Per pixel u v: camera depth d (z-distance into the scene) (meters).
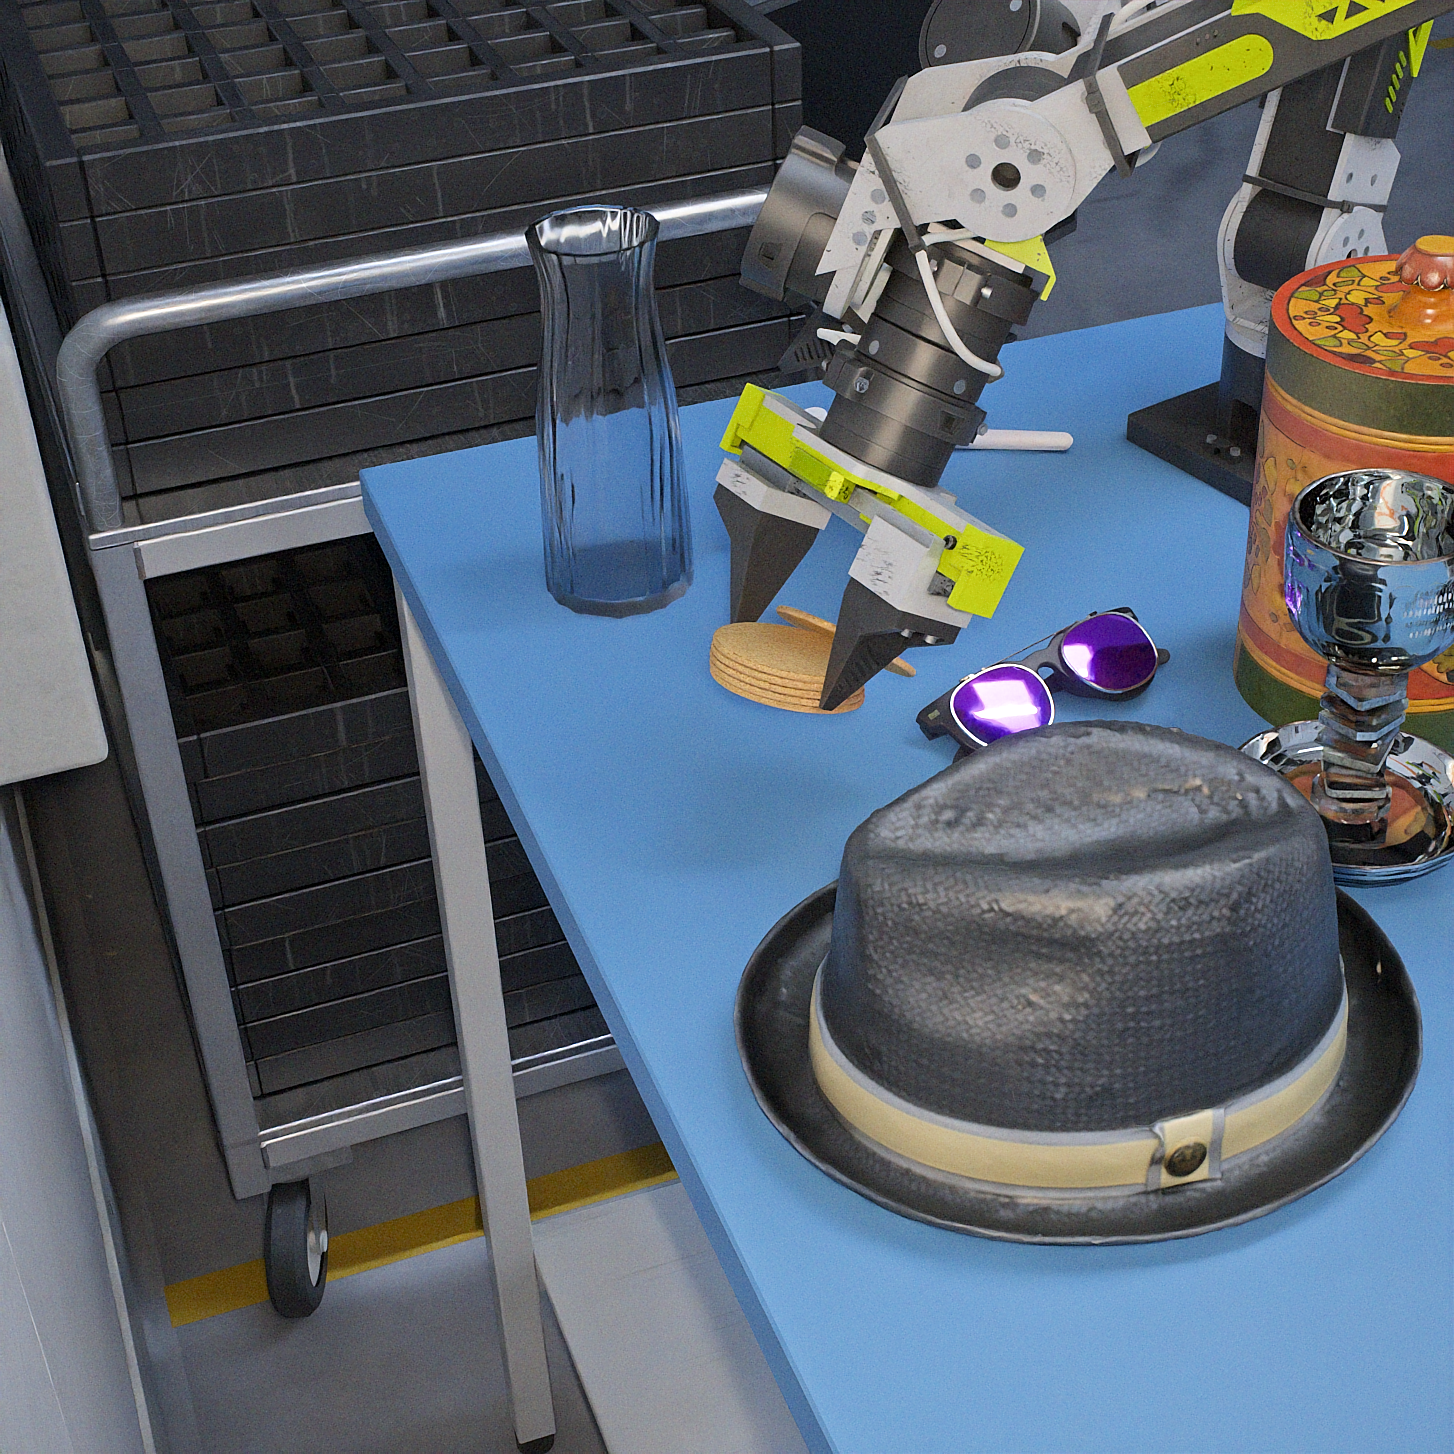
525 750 1.119
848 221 0.926
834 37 3.080
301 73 1.575
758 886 1.024
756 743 1.116
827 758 1.104
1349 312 1.036
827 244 0.935
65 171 1.431
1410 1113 0.892
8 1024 1.109
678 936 0.998
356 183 1.501
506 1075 1.612
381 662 1.780
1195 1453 0.765
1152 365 1.443
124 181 1.447
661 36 1.610
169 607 1.889
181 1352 1.944
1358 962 0.955
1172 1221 0.845
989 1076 0.841
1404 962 0.965
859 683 0.980
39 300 1.848
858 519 0.984
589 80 1.520
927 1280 0.831
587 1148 2.126
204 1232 2.057
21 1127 1.018
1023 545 1.264
